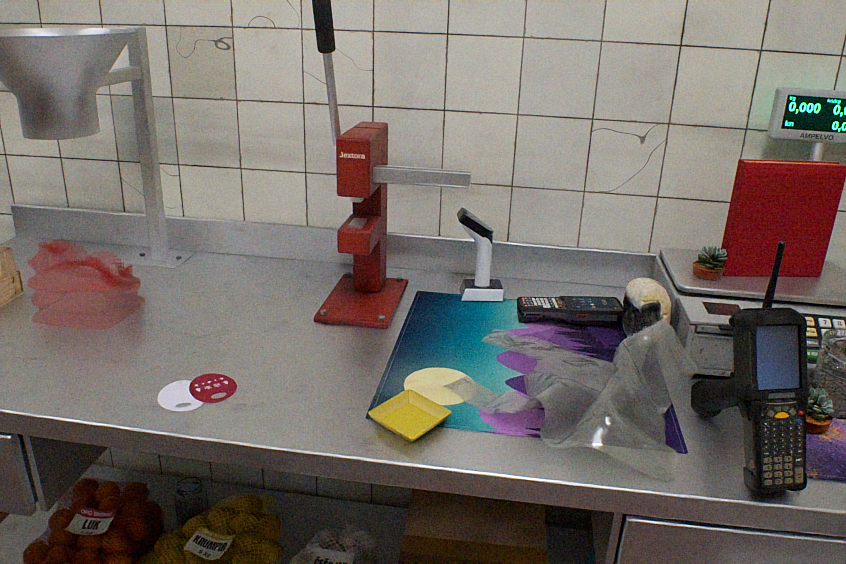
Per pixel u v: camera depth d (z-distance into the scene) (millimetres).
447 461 901
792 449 834
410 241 1509
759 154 1346
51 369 1082
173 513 1714
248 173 1527
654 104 1343
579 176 1418
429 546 1372
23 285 1386
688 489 859
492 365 1140
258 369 1106
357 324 1260
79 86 1093
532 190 1444
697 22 1276
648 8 1280
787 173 1155
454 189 1469
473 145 1428
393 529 1692
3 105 1556
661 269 1316
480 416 999
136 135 1534
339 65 1409
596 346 1213
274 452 919
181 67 1460
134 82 1382
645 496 856
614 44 1314
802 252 1212
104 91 1507
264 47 1418
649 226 1434
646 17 1287
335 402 1024
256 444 922
